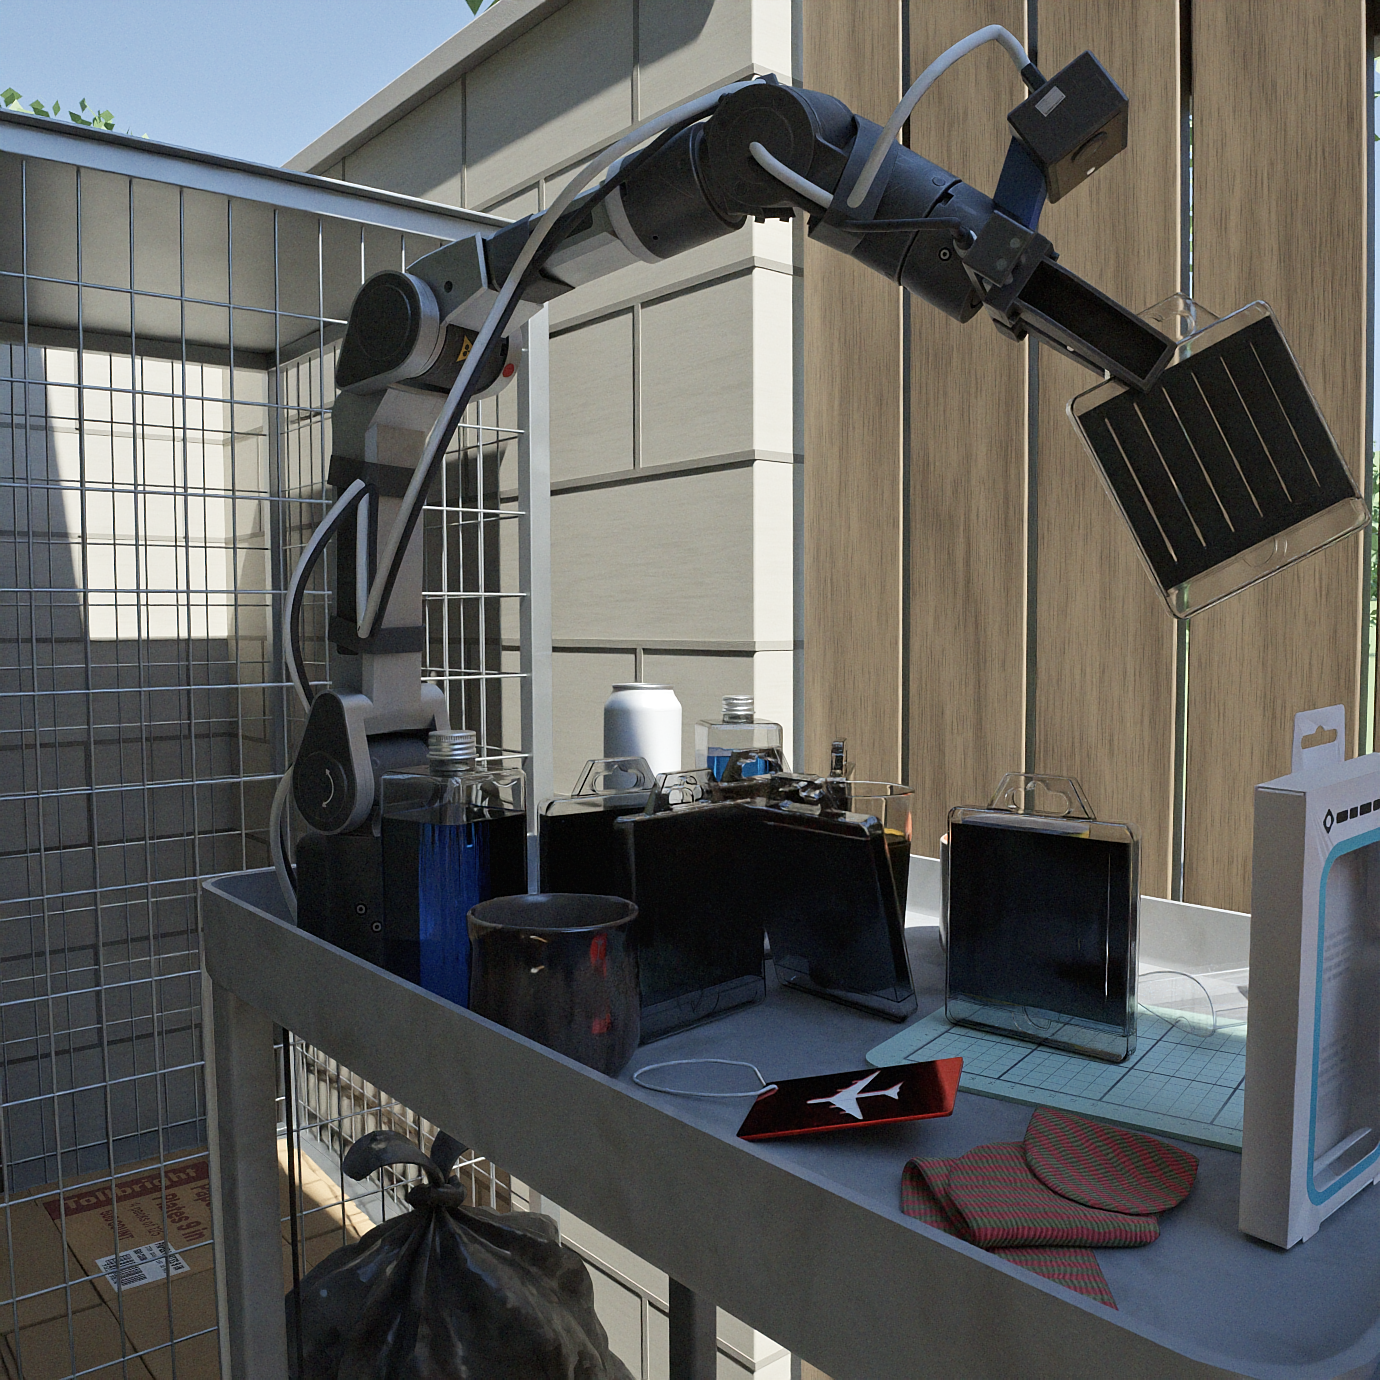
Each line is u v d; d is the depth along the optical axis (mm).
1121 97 543
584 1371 1198
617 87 1436
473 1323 1161
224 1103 852
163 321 1891
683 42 1341
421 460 674
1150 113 979
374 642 762
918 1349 360
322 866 798
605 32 1449
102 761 2374
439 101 1760
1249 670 941
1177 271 970
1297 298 898
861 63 1211
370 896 778
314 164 2057
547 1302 1203
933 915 926
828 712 1289
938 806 1182
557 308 1550
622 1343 1543
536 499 1512
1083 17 1020
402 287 710
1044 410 1071
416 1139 1957
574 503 1539
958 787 1162
